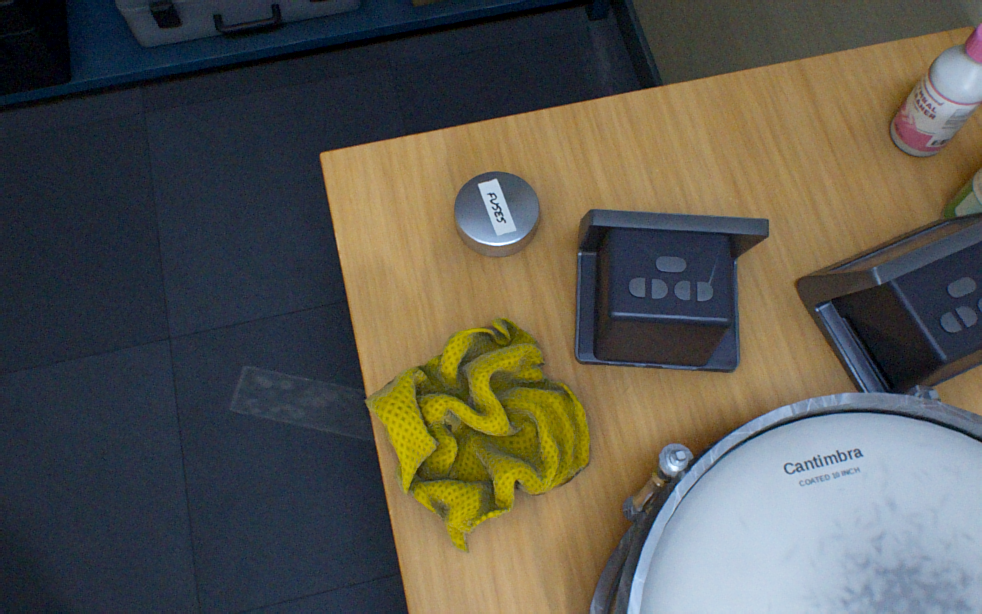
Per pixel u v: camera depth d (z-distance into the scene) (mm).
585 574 649
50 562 1513
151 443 1593
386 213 760
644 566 457
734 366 702
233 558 1519
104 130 1842
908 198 772
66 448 1588
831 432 497
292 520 1544
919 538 475
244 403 1623
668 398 701
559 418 665
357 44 1933
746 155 787
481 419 651
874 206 769
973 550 473
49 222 1759
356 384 1639
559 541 658
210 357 1656
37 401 1620
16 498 1553
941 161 787
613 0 1953
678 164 782
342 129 1850
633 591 452
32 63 1689
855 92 814
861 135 796
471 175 776
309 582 1505
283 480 1571
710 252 643
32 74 1716
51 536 1529
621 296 629
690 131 796
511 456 654
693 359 689
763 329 724
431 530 660
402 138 789
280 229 1759
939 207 769
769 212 765
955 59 700
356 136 1843
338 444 1596
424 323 722
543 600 642
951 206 749
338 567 1515
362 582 1506
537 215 732
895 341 656
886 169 783
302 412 1618
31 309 1688
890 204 770
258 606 1490
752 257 749
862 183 777
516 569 650
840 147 791
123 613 1483
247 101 1873
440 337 718
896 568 469
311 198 1787
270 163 1816
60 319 1681
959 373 702
